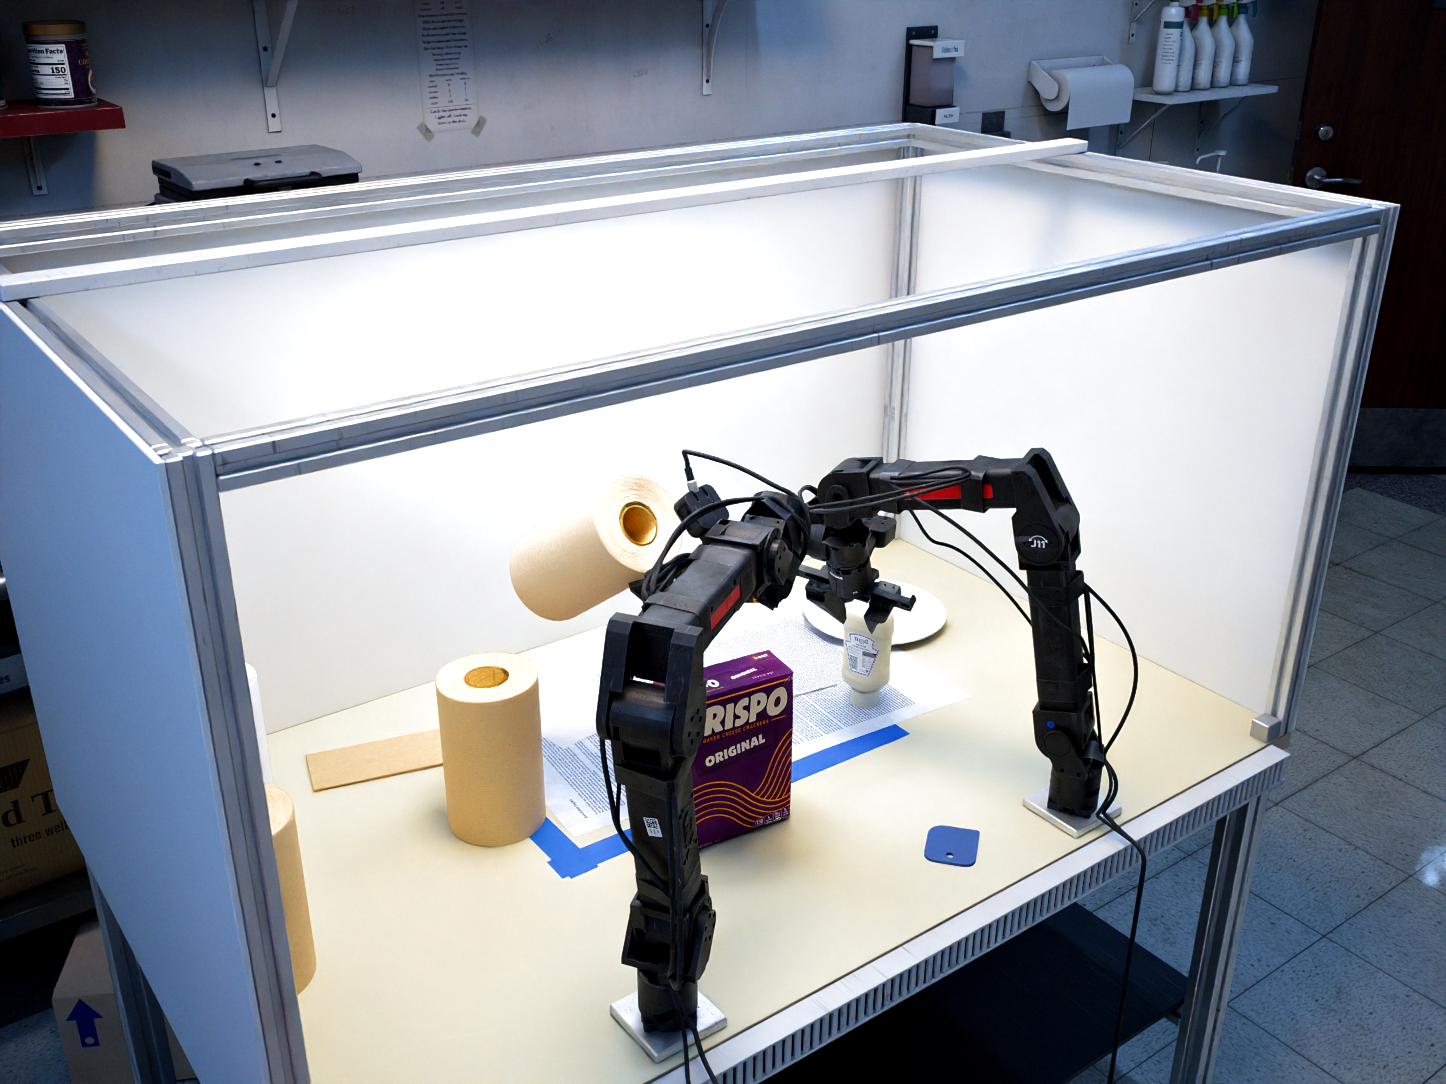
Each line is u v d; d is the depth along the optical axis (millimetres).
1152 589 2083
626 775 1263
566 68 3112
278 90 2757
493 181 1813
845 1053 2051
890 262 2324
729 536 1407
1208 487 1958
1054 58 4019
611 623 1238
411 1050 1393
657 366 1076
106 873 1540
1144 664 2111
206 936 1128
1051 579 1634
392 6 2835
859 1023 1489
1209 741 1917
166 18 2593
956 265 2248
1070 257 2057
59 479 1167
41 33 2341
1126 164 1903
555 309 1968
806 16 3453
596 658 2118
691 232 2063
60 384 1060
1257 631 1950
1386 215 1636
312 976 1485
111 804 1381
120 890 1481
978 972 2208
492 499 2011
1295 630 1864
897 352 2367
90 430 1009
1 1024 2417
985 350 2241
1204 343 1906
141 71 2598
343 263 1760
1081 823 1723
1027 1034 2088
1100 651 2147
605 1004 1453
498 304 1911
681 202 1601
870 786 1815
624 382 1071
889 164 1792
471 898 1606
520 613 2110
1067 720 1688
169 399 1687
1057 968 2218
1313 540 1810
